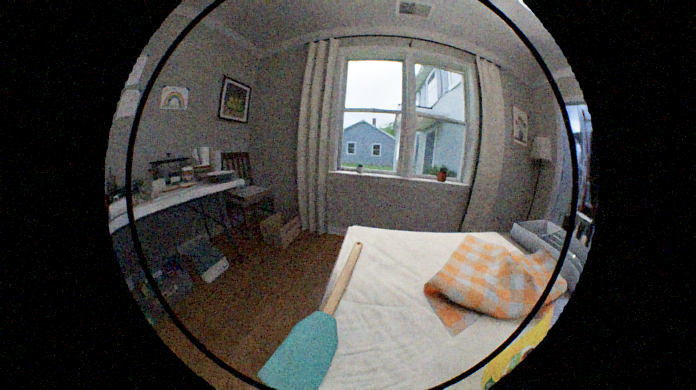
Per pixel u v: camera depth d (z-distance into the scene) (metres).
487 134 0.867
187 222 0.663
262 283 0.664
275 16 0.585
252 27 0.622
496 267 0.135
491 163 0.872
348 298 0.137
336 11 0.651
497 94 0.711
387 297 0.138
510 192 0.957
